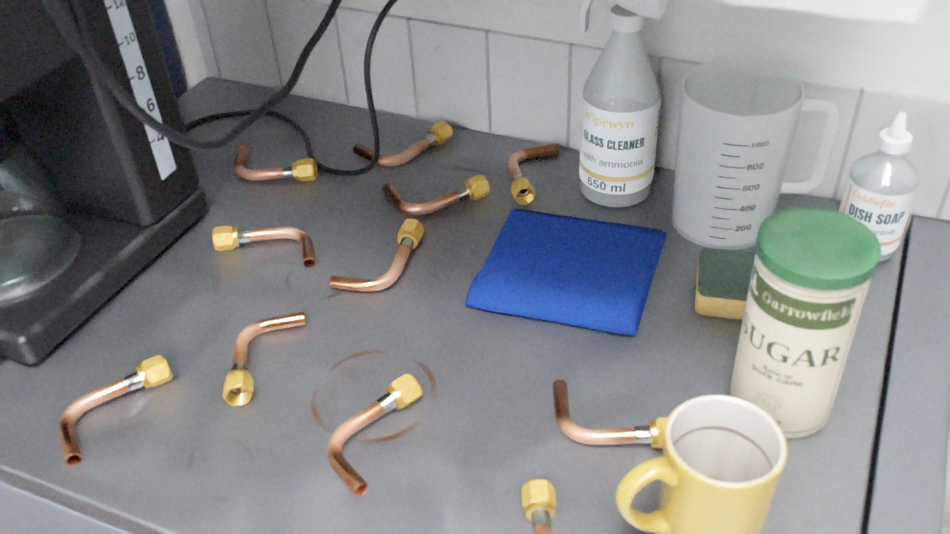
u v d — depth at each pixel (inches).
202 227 39.05
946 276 34.79
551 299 33.61
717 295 32.83
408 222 37.24
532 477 28.37
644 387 31.05
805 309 25.70
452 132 43.30
